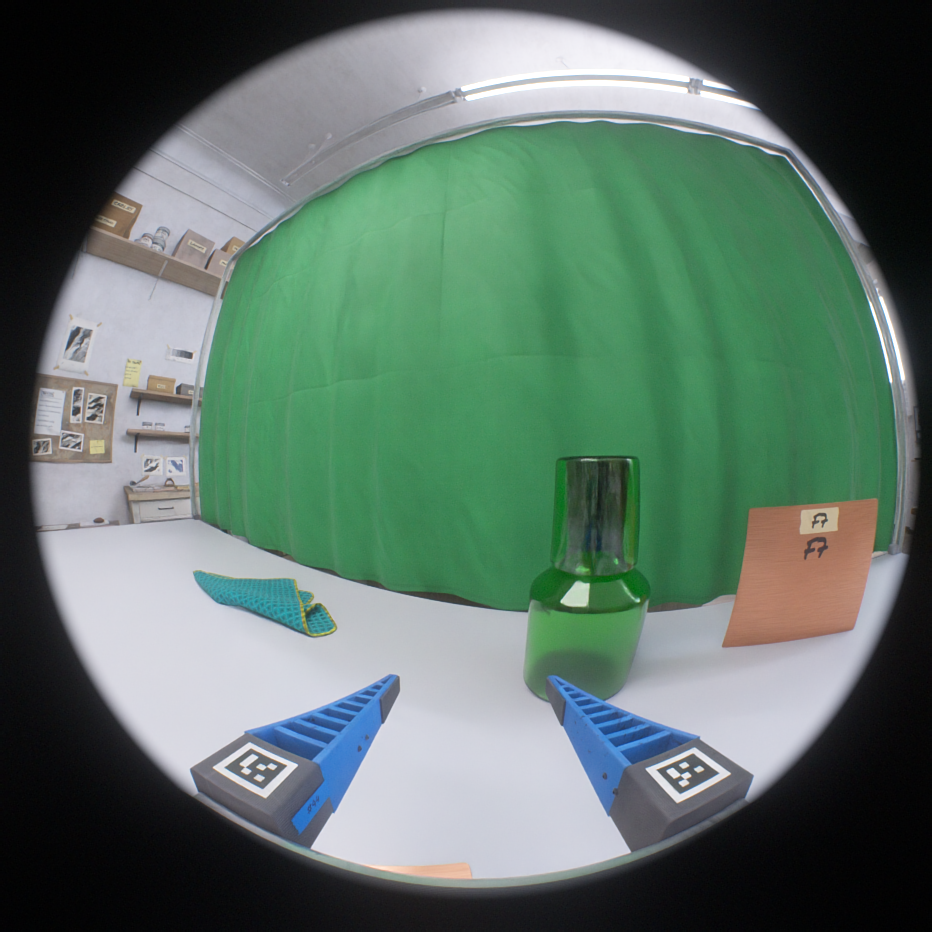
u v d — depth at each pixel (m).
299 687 0.168
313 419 0.488
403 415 0.426
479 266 0.399
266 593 0.320
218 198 1.219
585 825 0.052
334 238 0.504
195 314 1.483
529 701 0.181
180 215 0.940
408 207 0.443
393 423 0.426
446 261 0.429
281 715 0.126
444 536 0.421
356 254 0.475
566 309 0.369
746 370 0.277
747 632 0.166
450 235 0.429
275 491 0.544
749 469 0.280
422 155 0.448
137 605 0.159
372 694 0.086
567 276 0.368
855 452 0.182
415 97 1.010
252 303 0.613
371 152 1.584
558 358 0.366
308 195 0.538
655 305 0.327
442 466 0.423
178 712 0.072
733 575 0.280
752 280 0.252
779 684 0.090
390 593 0.407
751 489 0.276
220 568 0.374
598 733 0.052
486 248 0.392
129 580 0.196
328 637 0.263
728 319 0.287
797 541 0.151
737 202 0.247
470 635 0.298
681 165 0.269
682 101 0.602
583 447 0.364
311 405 0.489
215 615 0.231
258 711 0.120
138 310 0.927
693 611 0.271
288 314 0.553
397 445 0.425
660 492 0.318
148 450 1.211
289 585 0.366
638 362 0.328
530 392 0.367
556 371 0.365
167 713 0.063
